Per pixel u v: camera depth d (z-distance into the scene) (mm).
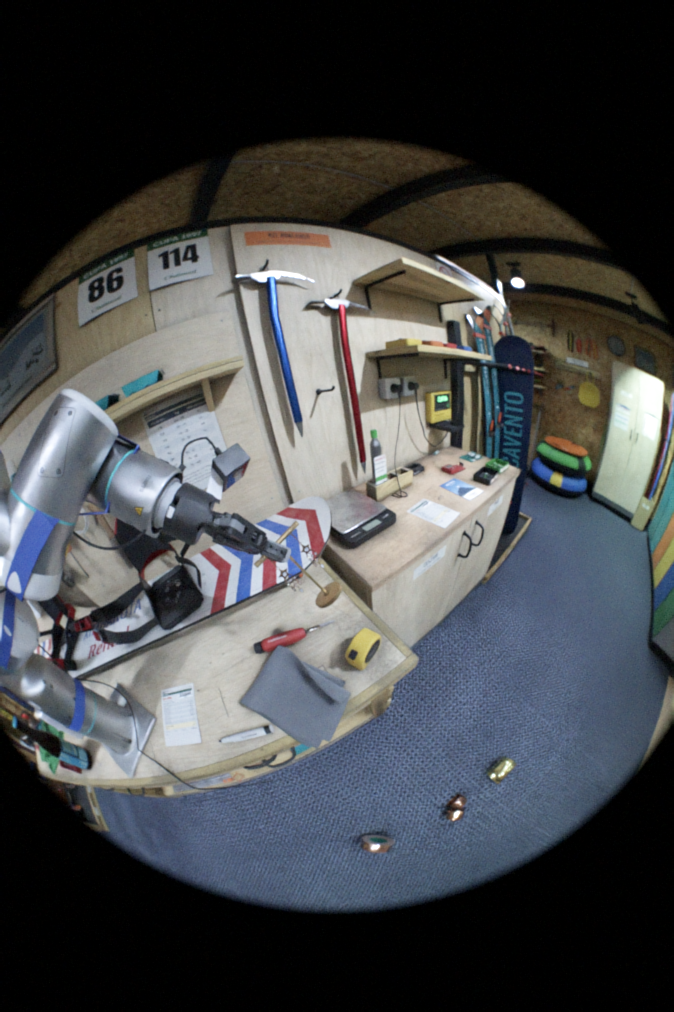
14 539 64
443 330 801
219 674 409
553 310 1171
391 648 421
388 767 677
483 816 287
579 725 426
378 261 495
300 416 647
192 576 572
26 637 94
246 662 433
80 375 262
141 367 370
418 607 825
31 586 80
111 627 430
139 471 207
